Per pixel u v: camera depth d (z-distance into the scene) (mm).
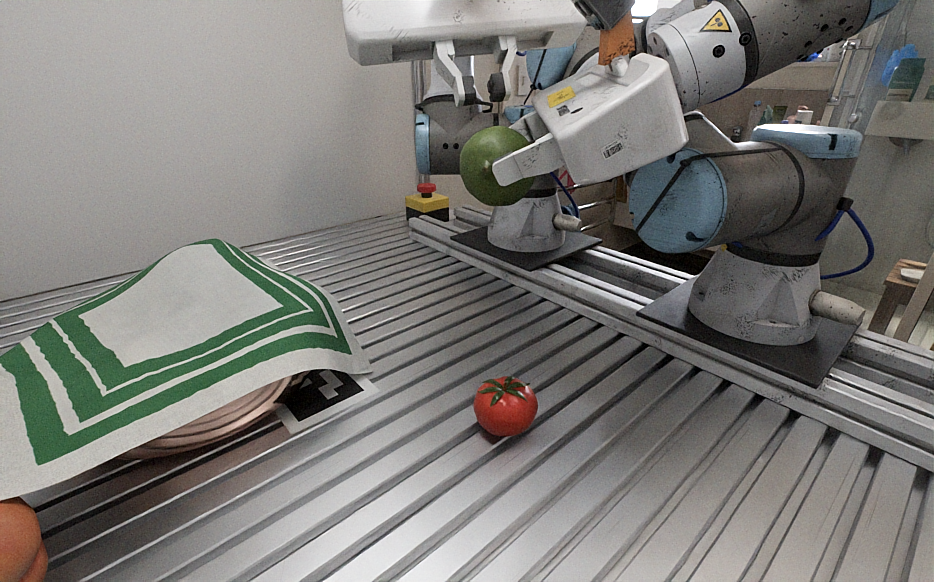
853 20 288
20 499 273
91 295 668
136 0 639
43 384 348
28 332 574
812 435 415
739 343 469
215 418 378
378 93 924
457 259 793
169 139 717
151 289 464
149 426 320
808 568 305
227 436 397
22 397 328
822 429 422
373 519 338
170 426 324
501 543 332
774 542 334
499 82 363
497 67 1844
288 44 785
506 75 364
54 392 343
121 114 668
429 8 348
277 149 830
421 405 464
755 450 399
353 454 394
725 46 294
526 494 358
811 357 447
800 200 400
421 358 534
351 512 354
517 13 359
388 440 409
